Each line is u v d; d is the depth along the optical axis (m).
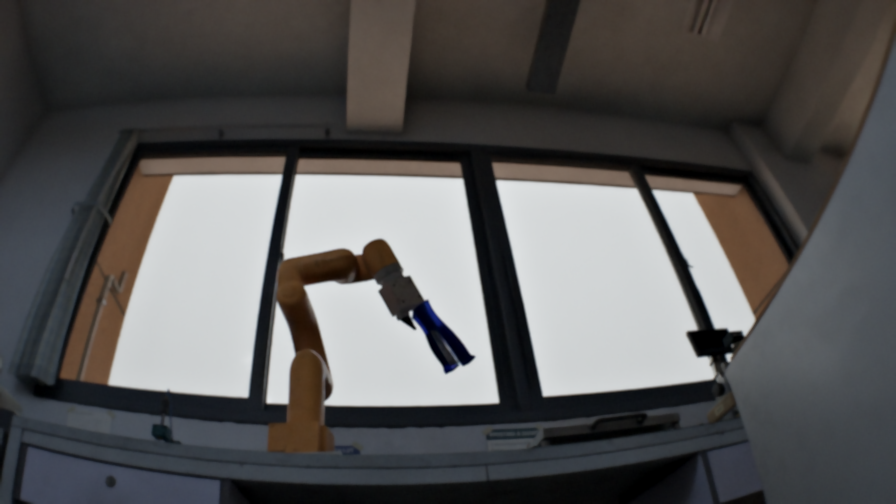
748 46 2.913
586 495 1.219
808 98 2.865
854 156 0.436
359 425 1.738
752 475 0.924
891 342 0.391
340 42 2.794
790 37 2.834
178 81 2.814
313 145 2.718
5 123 2.238
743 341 0.765
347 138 2.780
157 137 2.635
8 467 0.696
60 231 2.093
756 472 0.929
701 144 3.270
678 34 2.865
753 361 0.702
